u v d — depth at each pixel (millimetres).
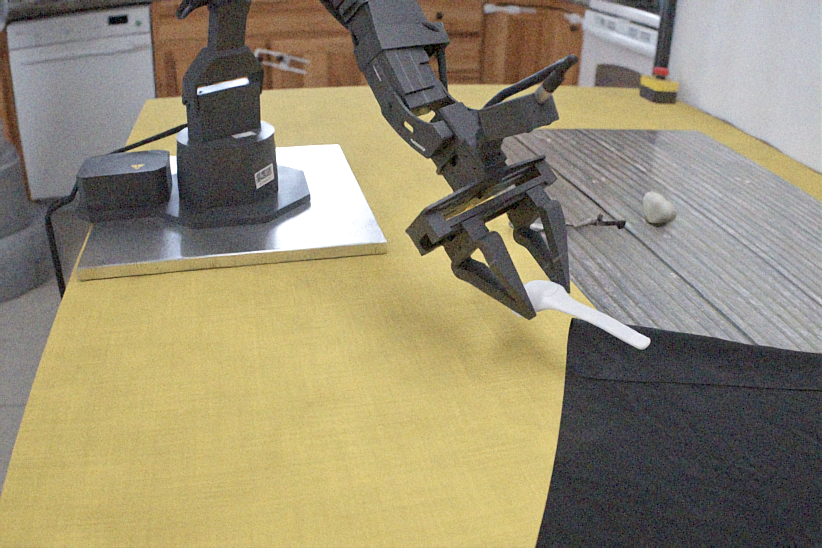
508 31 2695
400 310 632
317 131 1120
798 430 483
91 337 565
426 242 521
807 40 1095
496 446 474
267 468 444
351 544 391
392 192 888
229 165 743
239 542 386
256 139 760
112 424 469
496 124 475
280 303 633
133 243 695
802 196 985
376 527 404
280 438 472
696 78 1480
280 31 2428
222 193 758
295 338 583
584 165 1023
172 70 2383
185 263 673
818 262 767
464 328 609
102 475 423
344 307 632
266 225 745
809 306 665
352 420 493
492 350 580
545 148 1087
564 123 1242
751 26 1254
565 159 1043
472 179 533
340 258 718
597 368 558
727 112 1390
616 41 2046
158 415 483
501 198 539
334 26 2475
